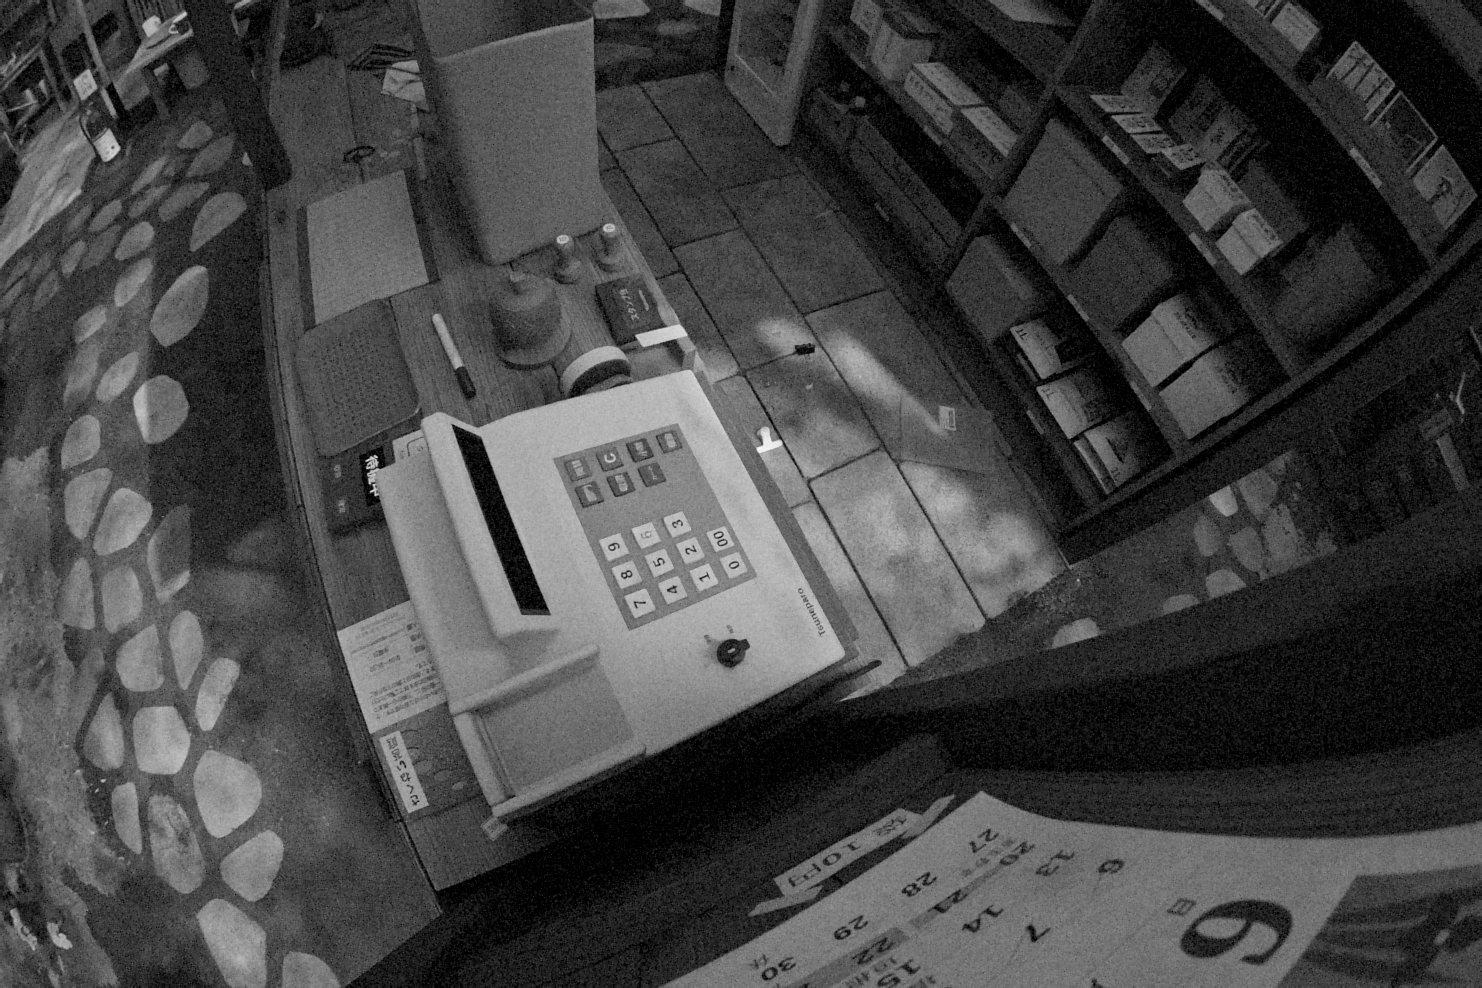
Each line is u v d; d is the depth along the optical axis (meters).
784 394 1.747
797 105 1.960
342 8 0.869
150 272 1.625
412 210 0.796
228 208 1.755
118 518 1.325
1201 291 1.207
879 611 1.561
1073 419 1.568
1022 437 1.724
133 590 1.269
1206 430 1.238
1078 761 0.293
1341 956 0.070
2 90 1.207
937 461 1.732
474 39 0.690
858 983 0.201
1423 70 0.508
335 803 1.204
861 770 0.453
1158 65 1.010
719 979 0.254
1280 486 1.934
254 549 1.380
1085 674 0.279
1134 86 1.095
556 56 0.550
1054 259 1.348
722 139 2.118
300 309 0.721
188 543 1.348
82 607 1.210
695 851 0.587
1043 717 0.311
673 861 0.584
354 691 0.575
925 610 1.575
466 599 0.476
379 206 0.793
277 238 0.759
